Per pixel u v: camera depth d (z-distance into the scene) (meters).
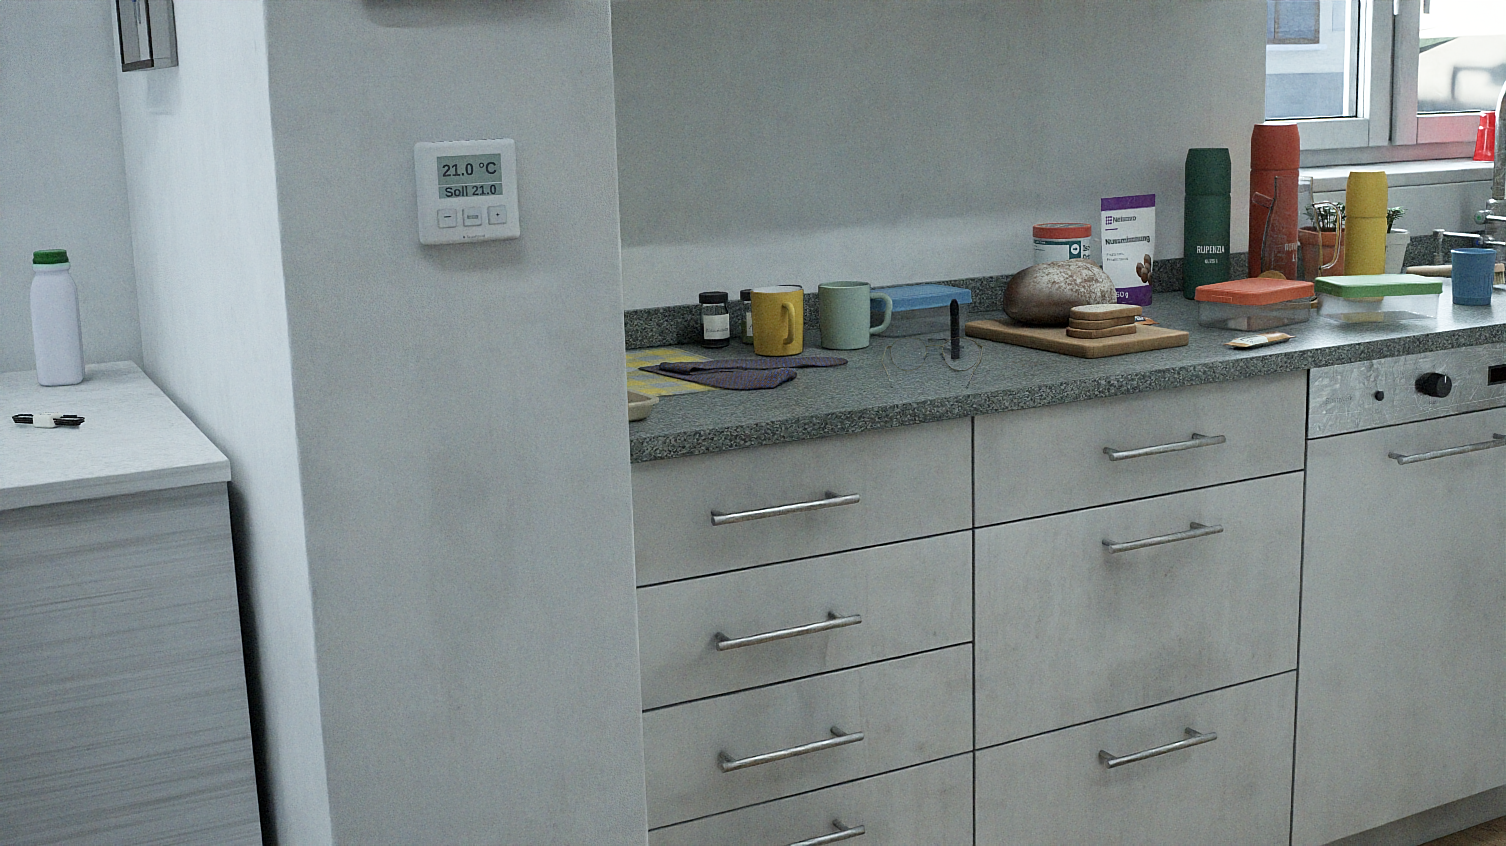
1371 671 2.653
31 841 1.615
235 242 1.560
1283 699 2.570
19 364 2.223
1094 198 3.000
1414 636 2.688
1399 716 2.702
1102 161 2.996
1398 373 2.575
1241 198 3.160
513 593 1.522
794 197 2.722
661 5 2.564
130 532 1.614
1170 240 3.096
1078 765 2.398
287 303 1.390
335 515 1.435
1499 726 2.826
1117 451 2.302
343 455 1.430
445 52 1.416
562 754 1.570
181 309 1.917
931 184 2.838
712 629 2.085
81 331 2.253
